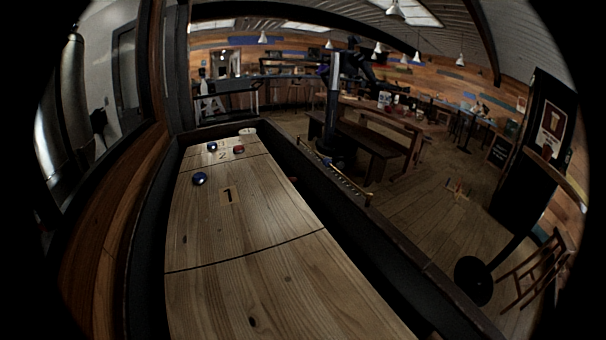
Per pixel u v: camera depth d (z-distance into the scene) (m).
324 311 0.247
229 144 0.828
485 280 0.703
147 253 0.298
